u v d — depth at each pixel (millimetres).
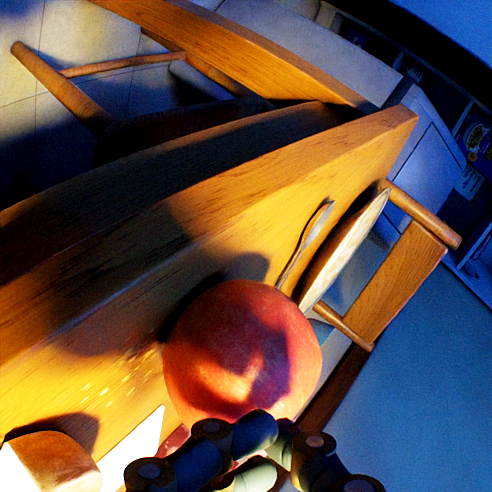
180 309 189
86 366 140
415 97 820
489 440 1009
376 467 849
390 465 863
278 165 222
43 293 117
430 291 1406
